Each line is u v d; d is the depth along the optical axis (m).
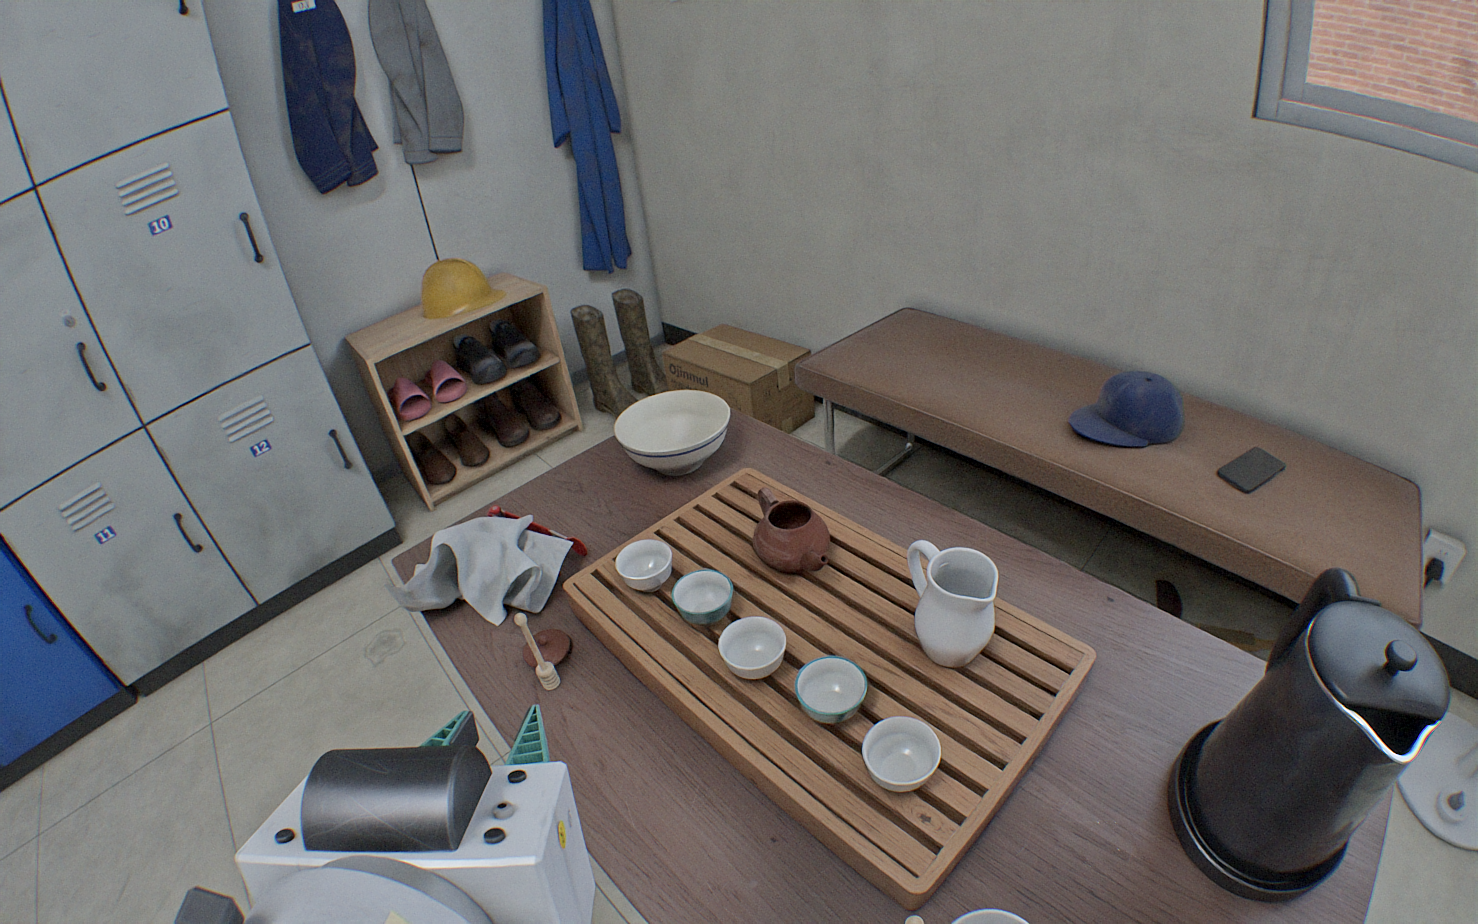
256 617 1.446
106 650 1.120
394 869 0.131
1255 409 1.106
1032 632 0.590
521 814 0.161
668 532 0.768
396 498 1.911
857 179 1.586
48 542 0.965
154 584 1.187
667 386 2.213
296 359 1.304
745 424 1.056
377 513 1.596
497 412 2.032
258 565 1.385
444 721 1.212
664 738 0.594
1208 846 0.417
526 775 0.181
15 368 0.826
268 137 1.356
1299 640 0.366
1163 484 0.958
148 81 0.837
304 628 1.452
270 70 1.280
